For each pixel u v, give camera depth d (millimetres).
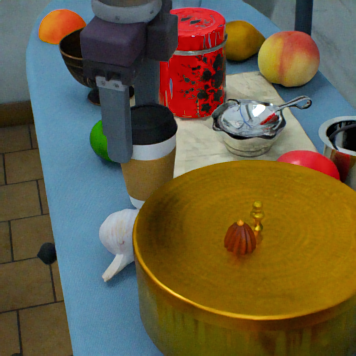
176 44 709
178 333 604
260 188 695
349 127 779
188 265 609
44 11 1321
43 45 1195
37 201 2408
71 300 707
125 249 718
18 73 2717
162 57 694
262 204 632
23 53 2681
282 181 703
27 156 2637
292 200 678
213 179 709
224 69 966
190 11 971
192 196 687
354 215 657
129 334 665
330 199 678
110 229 717
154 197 688
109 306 695
